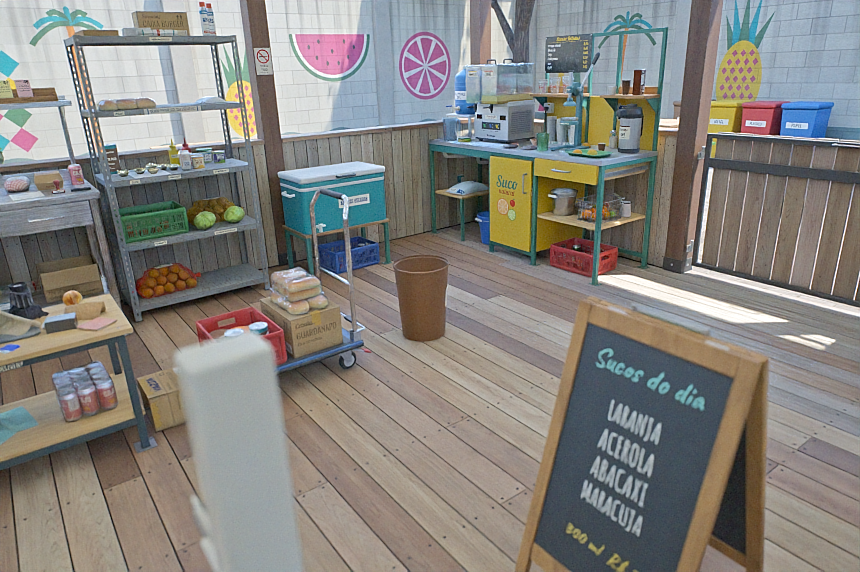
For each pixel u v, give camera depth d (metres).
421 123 5.259
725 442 1.239
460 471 2.279
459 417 2.630
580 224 4.128
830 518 1.982
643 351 1.402
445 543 1.938
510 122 4.733
